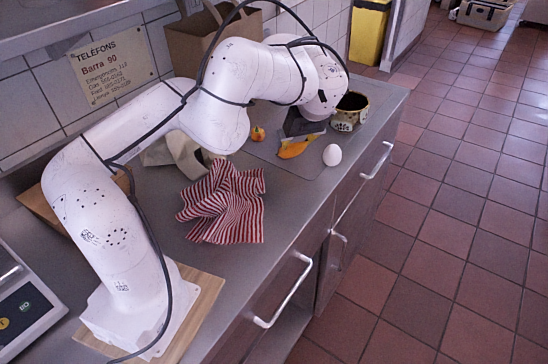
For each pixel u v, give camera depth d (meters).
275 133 0.988
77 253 0.702
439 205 1.970
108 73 0.872
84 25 0.498
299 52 0.547
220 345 0.593
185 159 0.832
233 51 0.440
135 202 0.455
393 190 2.063
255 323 0.722
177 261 0.685
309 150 0.929
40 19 0.476
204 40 0.837
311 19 1.625
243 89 0.456
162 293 0.542
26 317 0.564
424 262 1.699
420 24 3.465
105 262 0.437
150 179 0.860
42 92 0.766
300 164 0.888
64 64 0.780
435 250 1.749
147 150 0.843
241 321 0.647
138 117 0.514
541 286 1.597
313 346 1.418
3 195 0.757
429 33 3.826
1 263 0.584
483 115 2.630
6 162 0.757
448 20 4.106
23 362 0.552
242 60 0.440
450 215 1.915
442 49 3.512
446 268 1.673
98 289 0.551
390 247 1.766
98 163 0.490
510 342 1.418
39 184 0.755
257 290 0.645
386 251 1.749
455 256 1.724
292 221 0.755
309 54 0.621
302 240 0.781
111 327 0.506
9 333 0.547
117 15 0.533
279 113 1.063
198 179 0.857
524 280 1.623
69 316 0.606
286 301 0.730
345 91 0.636
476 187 2.070
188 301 0.607
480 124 2.544
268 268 0.671
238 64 0.440
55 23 0.466
